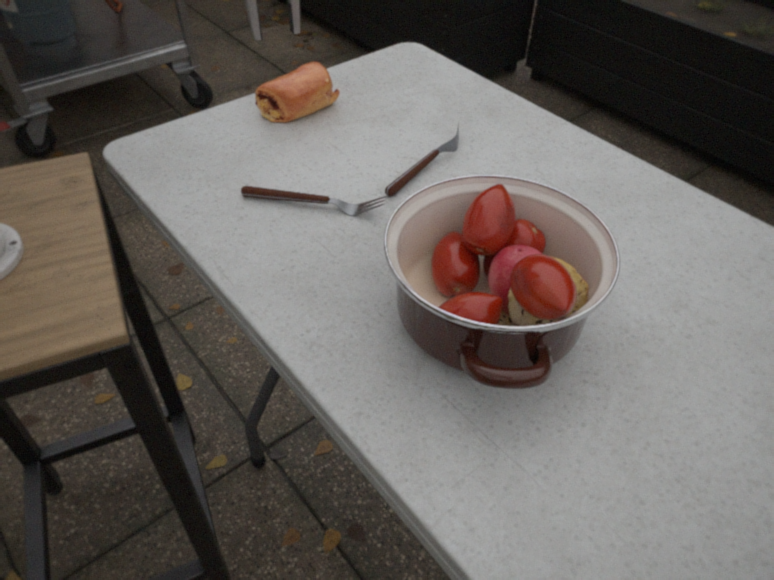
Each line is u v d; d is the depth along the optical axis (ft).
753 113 6.587
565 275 1.857
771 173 6.711
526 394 2.057
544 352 1.906
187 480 2.936
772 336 2.247
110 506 4.324
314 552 4.110
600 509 1.784
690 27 6.707
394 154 3.043
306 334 2.228
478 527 1.742
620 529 1.745
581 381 2.097
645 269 2.485
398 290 2.133
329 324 2.263
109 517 4.270
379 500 4.364
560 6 7.818
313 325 2.259
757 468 1.883
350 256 2.522
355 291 2.382
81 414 4.838
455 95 3.457
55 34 7.066
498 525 1.747
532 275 1.870
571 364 2.147
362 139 3.134
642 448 1.923
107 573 4.015
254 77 8.700
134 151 3.032
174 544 4.142
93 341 2.182
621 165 2.993
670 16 6.843
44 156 7.284
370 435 1.942
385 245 2.047
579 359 2.162
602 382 2.095
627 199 2.805
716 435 1.959
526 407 2.021
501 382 1.807
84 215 2.667
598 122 7.948
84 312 2.277
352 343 2.201
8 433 3.825
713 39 6.579
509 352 1.944
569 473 1.860
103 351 2.223
